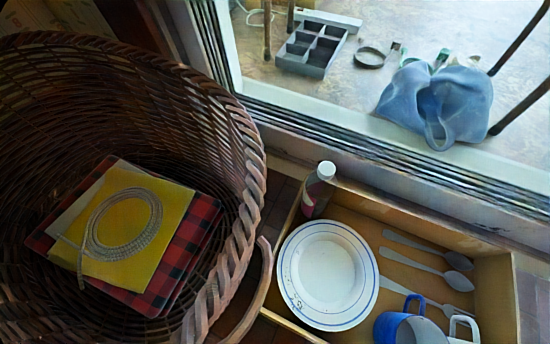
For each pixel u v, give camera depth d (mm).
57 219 434
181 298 424
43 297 417
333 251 446
